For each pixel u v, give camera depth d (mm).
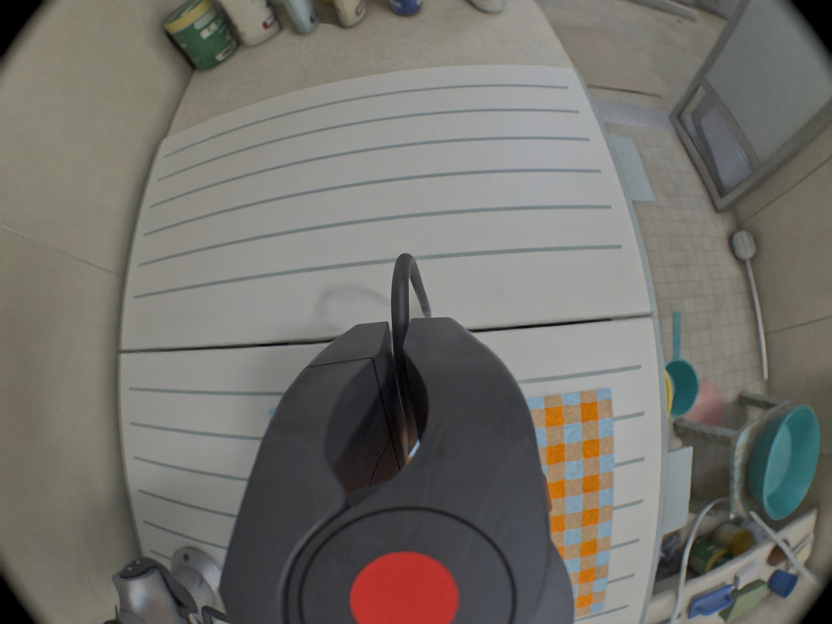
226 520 318
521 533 54
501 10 442
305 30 460
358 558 53
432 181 366
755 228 771
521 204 352
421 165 372
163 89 433
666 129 953
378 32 451
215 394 346
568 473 293
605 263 331
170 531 319
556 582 53
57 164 247
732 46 483
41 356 242
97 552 246
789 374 641
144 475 337
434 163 371
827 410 450
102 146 325
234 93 458
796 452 465
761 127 536
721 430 608
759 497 438
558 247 338
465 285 341
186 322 368
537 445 71
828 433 429
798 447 462
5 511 128
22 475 173
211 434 338
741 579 383
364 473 107
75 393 293
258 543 55
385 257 355
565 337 322
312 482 67
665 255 876
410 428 160
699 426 690
